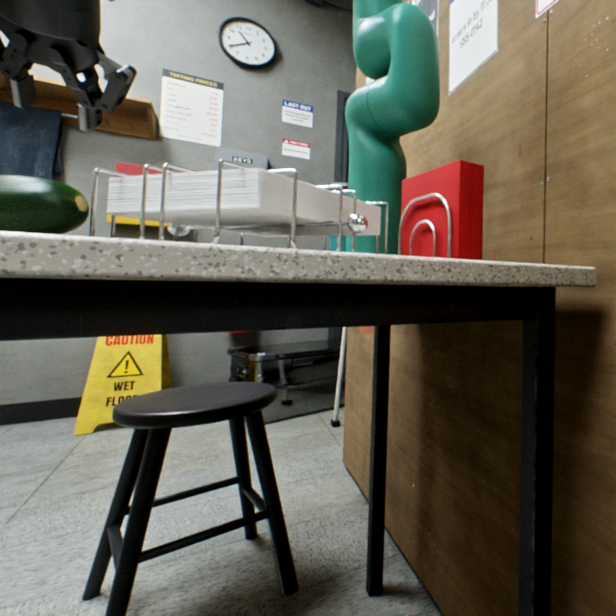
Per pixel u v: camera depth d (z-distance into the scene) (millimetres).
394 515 1112
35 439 1833
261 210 333
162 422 820
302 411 2220
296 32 2793
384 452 969
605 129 540
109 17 2258
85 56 444
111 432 1934
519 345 677
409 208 585
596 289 542
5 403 2011
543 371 498
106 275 252
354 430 1470
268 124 2685
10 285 255
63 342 2129
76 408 2148
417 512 988
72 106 2156
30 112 2016
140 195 357
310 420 2154
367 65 710
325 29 2900
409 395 1058
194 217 372
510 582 671
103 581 941
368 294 384
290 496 1382
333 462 1651
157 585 966
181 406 878
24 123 2009
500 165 746
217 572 1013
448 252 497
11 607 894
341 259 332
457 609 811
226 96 2558
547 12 652
